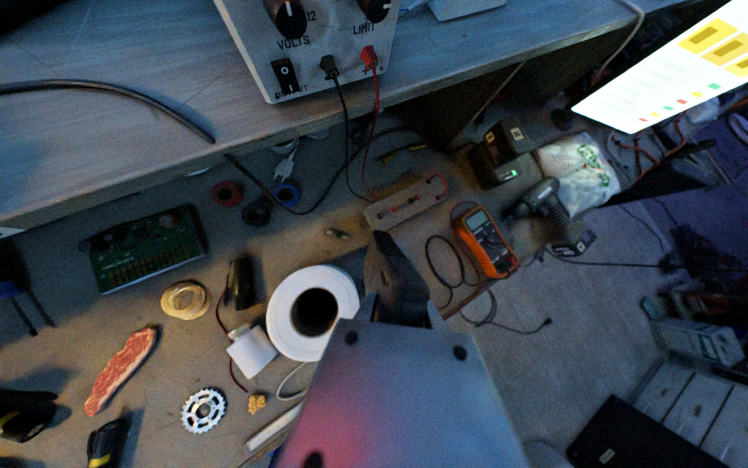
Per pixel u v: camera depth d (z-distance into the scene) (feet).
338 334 0.292
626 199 4.547
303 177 1.559
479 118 2.043
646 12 1.182
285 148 1.509
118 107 0.516
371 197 1.636
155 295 1.227
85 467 1.026
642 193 4.159
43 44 0.512
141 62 0.551
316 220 1.511
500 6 0.917
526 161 2.049
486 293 4.463
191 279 1.280
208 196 1.398
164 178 0.539
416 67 0.743
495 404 0.218
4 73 0.482
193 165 0.547
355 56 0.570
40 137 0.470
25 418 0.984
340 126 1.713
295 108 0.613
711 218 6.593
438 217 1.719
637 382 4.760
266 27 0.410
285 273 1.395
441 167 1.830
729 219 6.773
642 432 3.887
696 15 1.146
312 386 0.221
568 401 4.324
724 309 4.773
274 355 1.190
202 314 1.254
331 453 0.171
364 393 0.218
